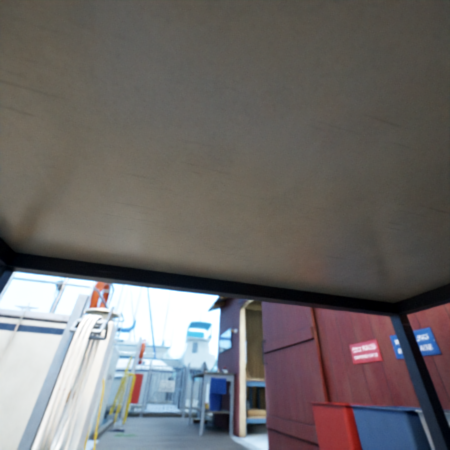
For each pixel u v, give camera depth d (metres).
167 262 0.589
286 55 0.222
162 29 0.208
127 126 0.286
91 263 0.599
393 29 0.204
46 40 0.217
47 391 1.156
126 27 0.208
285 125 0.280
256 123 0.278
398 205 0.391
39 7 0.198
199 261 0.580
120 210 0.422
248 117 0.273
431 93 0.246
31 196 0.397
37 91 0.255
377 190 0.364
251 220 0.436
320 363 2.235
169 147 0.309
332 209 0.404
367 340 1.828
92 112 0.273
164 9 0.197
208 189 0.372
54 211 0.429
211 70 0.234
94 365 1.617
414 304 0.730
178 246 0.522
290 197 0.382
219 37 0.212
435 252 0.514
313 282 0.670
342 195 0.375
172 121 0.279
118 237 0.498
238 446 3.184
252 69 0.232
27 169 0.347
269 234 0.473
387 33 0.206
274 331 3.207
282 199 0.386
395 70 0.229
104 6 0.197
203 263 0.589
